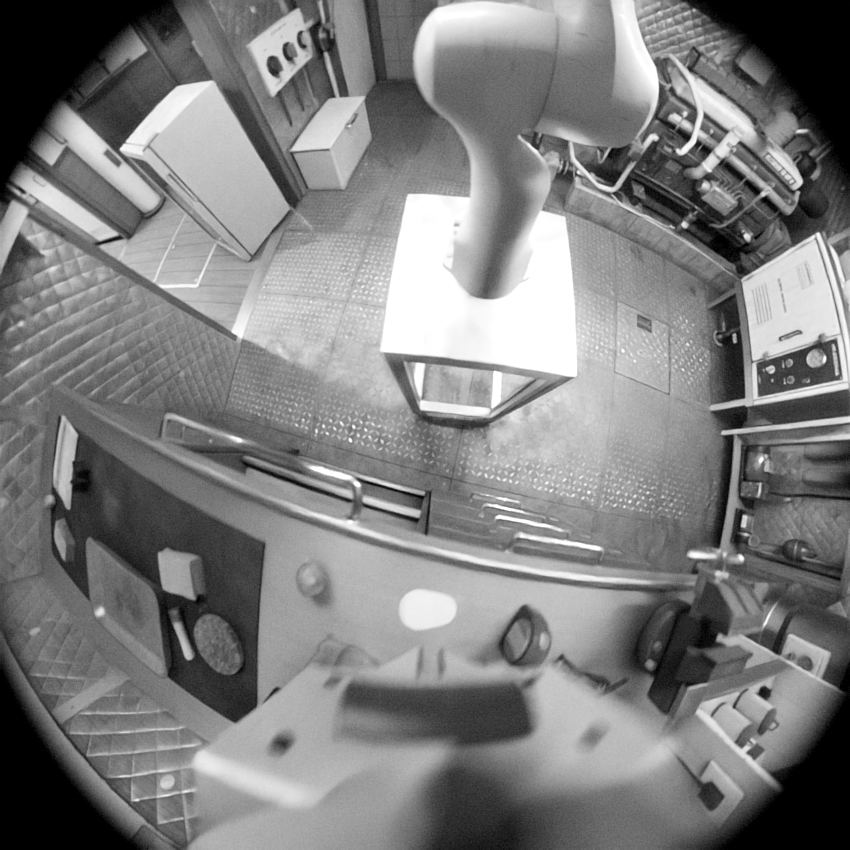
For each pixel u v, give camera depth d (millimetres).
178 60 833
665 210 1097
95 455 344
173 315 790
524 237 332
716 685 308
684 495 1165
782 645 470
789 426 720
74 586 323
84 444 347
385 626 319
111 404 551
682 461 1181
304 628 320
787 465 842
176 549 328
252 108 706
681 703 203
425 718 54
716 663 174
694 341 1234
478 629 317
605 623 312
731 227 845
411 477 1205
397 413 1228
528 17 90
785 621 508
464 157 1353
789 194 495
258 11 396
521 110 155
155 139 476
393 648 316
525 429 1212
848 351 364
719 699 314
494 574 323
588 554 505
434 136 1377
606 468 1190
